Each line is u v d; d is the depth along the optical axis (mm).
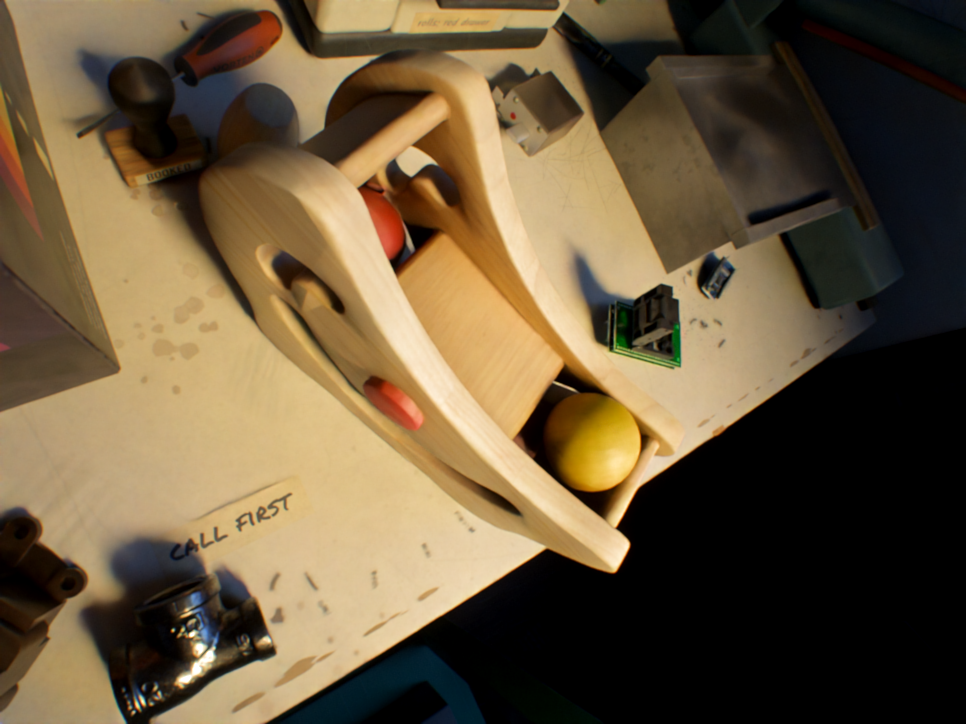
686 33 519
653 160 388
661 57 348
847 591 1517
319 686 248
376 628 265
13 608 175
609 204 408
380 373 195
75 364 205
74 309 187
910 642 1443
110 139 245
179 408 250
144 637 222
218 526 245
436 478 277
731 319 440
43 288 153
